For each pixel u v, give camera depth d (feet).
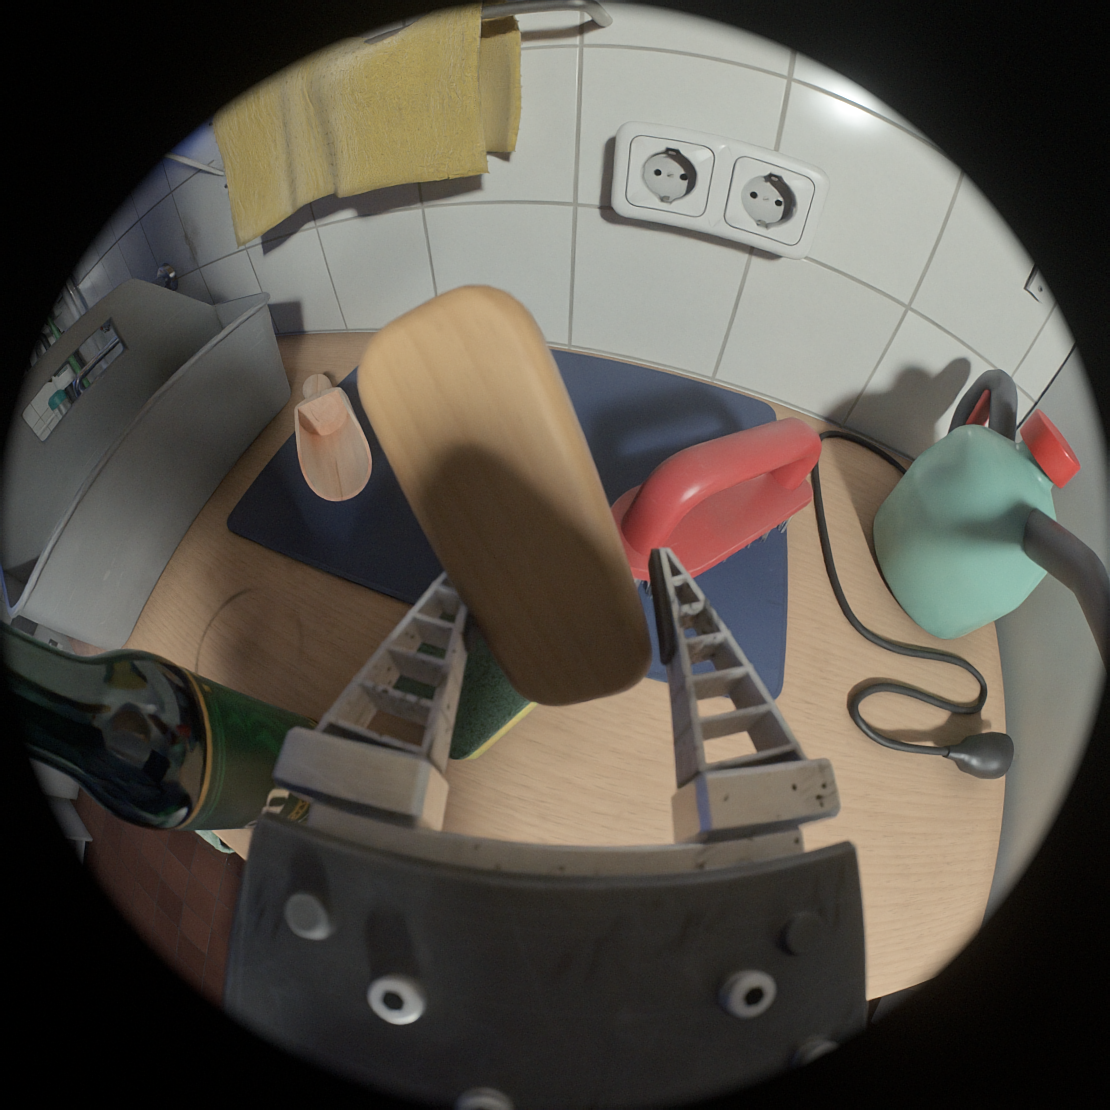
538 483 0.227
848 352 0.868
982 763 0.450
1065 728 0.338
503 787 0.578
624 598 0.259
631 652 0.276
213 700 0.311
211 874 2.190
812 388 1.025
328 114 0.394
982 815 0.439
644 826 0.544
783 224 0.580
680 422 1.010
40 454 0.400
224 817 0.273
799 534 0.842
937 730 0.578
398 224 0.920
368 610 0.731
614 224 0.818
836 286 0.727
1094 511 0.345
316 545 0.796
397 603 0.741
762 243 0.644
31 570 0.421
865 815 0.512
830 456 0.993
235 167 0.496
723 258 0.805
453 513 0.239
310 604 0.733
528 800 0.568
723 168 0.522
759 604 0.740
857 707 0.609
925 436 0.937
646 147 0.530
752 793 0.172
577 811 0.560
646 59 0.374
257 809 0.326
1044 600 0.532
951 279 0.507
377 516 0.837
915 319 0.669
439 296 0.185
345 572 0.764
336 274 1.115
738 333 0.981
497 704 0.547
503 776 0.587
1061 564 0.282
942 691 0.623
